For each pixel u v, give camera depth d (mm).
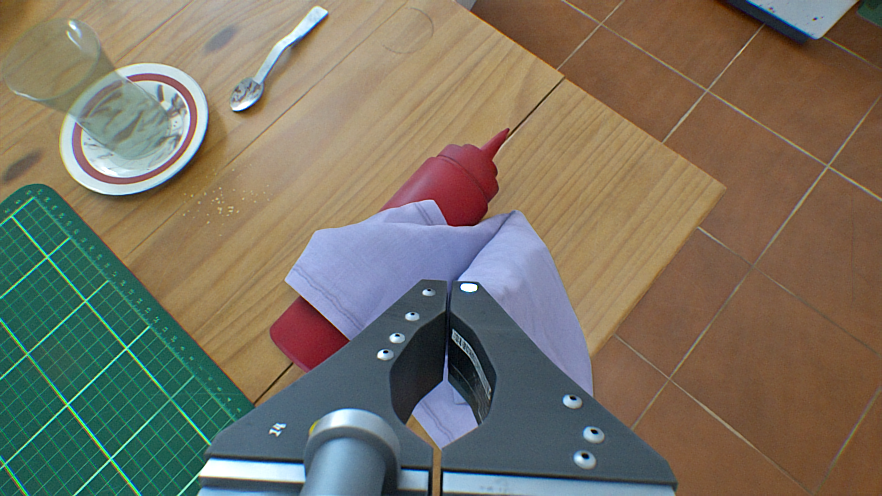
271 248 348
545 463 86
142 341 329
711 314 1043
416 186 300
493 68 386
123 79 382
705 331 1033
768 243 1084
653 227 339
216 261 347
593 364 1023
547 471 85
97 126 376
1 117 395
